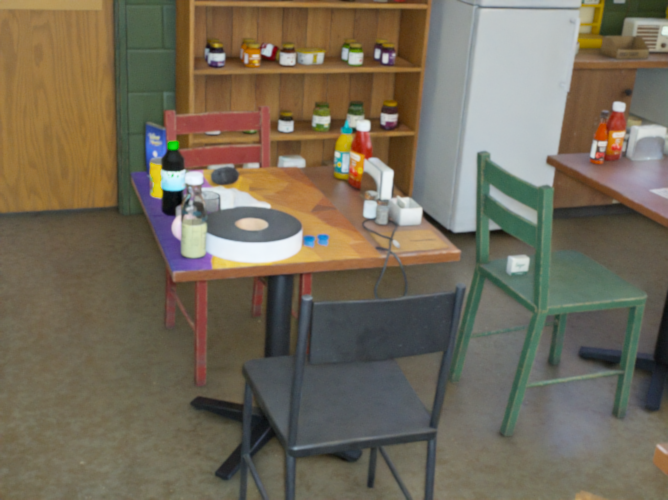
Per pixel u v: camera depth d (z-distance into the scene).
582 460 2.957
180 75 4.393
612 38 4.825
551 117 4.573
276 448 2.909
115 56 4.403
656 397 3.285
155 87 4.488
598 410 3.243
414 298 2.025
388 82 4.891
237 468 2.758
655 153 3.453
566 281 3.114
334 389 2.379
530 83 4.459
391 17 4.762
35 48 4.304
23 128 4.418
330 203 2.771
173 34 4.424
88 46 4.383
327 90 4.787
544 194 2.743
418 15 4.593
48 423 2.953
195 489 2.695
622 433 3.117
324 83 4.767
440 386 2.183
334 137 4.585
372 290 4.037
